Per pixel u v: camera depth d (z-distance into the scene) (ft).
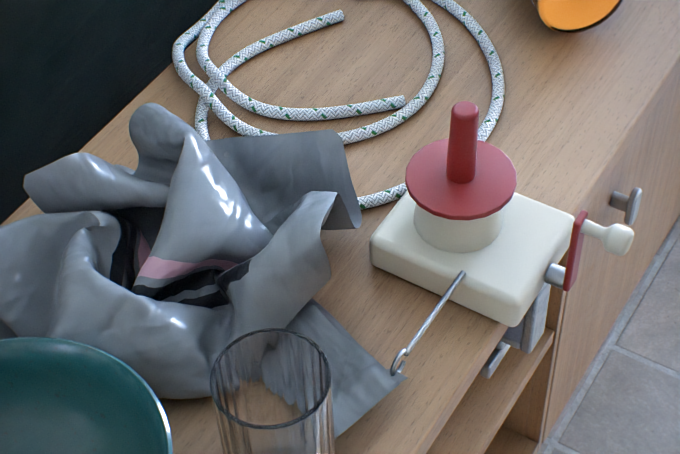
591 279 4.181
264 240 2.667
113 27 3.425
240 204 2.673
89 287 2.469
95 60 3.434
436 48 3.249
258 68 3.266
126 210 2.927
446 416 2.581
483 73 3.221
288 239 2.486
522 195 2.801
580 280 4.028
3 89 3.087
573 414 4.939
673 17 3.338
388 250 2.717
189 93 3.210
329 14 3.356
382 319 2.699
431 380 2.589
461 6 3.406
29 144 3.352
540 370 4.217
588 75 3.200
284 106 3.165
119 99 3.703
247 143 2.888
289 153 2.822
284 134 2.829
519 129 3.078
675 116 4.344
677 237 5.532
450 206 2.590
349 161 3.026
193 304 2.670
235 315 2.604
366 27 3.362
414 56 3.276
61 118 3.437
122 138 3.106
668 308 5.270
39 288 2.642
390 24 3.367
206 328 2.590
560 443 4.852
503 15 3.373
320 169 2.807
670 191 4.869
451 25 3.354
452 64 3.249
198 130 3.075
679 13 3.347
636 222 4.496
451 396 2.563
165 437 2.225
